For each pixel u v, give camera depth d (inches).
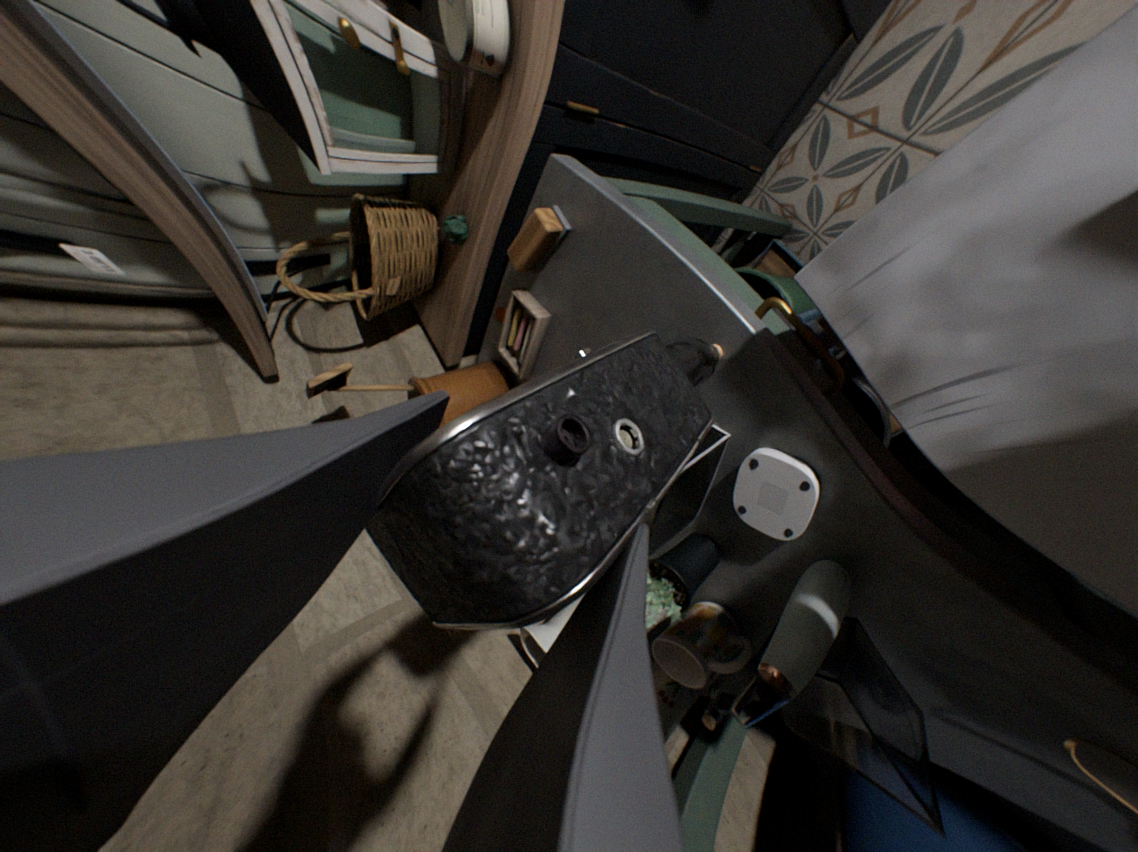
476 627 3.39
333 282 31.51
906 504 10.37
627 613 2.63
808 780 22.65
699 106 21.67
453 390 22.70
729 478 14.93
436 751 16.69
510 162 17.42
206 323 24.91
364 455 2.84
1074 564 7.59
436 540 3.05
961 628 9.90
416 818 15.59
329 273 28.99
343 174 23.23
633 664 2.26
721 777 18.55
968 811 15.77
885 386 8.50
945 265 7.12
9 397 19.74
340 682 16.82
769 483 12.85
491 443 3.02
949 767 11.72
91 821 2.90
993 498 7.79
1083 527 7.33
